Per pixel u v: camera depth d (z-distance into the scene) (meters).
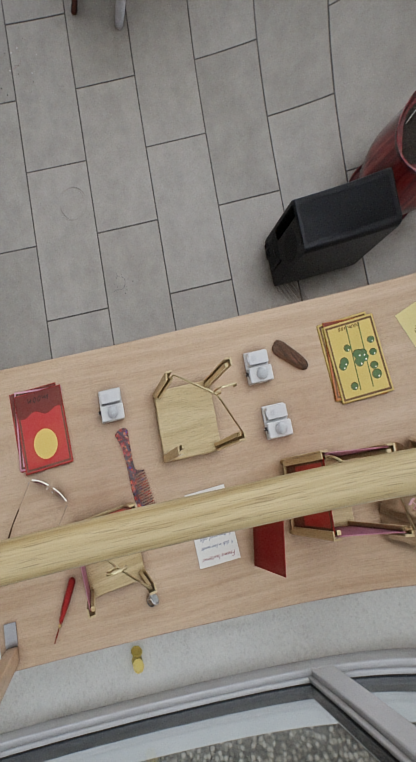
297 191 2.048
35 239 2.022
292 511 0.260
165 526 0.256
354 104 2.094
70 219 2.034
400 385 1.116
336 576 1.058
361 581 1.057
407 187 1.778
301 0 2.154
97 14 2.160
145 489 1.079
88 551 0.255
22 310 1.979
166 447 1.076
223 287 1.992
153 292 1.989
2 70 2.126
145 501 1.075
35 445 1.091
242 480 1.086
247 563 1.061
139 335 1.964
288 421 1.082
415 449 0.270
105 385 1.117
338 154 2.068
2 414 1.107
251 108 2.100
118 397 1.091
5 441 1.099
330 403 1.110
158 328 1.968
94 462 1.092
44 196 2.048
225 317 1.974
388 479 0.260
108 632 1.041
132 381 1.118
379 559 1.063
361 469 0.262
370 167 1.847
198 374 1.120
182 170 2.064
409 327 1.134
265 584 1.055
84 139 2.084
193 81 2.119
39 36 2.147
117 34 2.149
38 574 0.258
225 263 2.006
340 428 1.102
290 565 1.061
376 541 1.068
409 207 1.839
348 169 2.058
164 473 1.088
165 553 1.064
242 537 1.069
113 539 0.255
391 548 1.067
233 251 2.013
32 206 2.042
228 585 1.055
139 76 2.123
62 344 1.959
